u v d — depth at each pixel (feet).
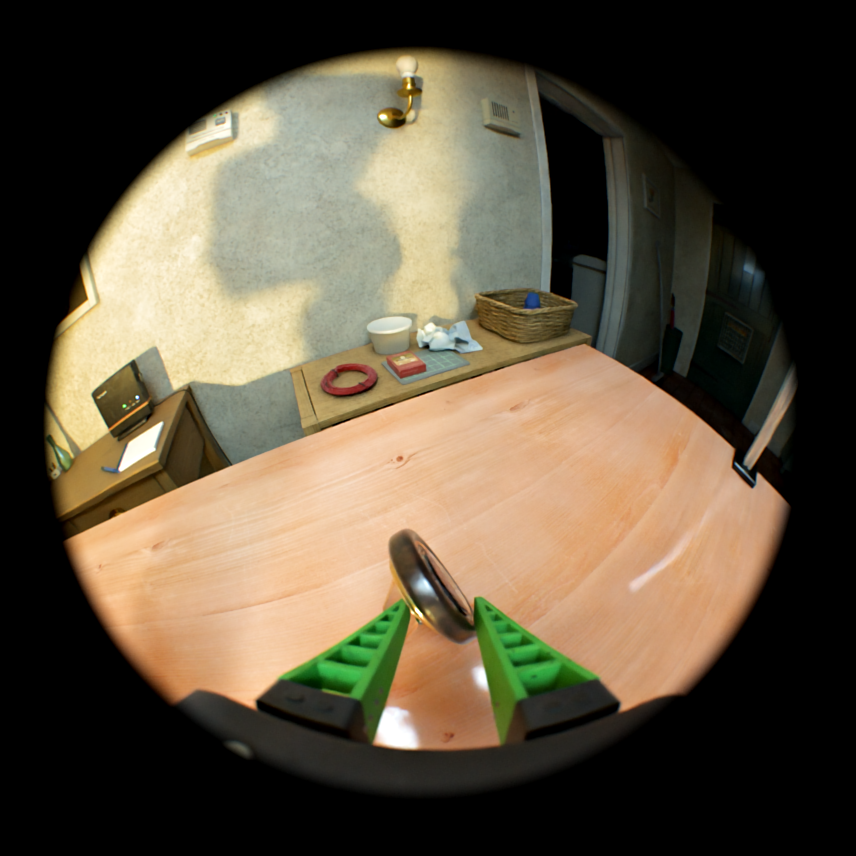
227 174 1.126
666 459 0.835
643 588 0.493
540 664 0.164
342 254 2.144
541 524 0.730
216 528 0.743
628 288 4.368
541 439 1.002
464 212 2.358
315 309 2.324
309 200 1.690
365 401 1.907
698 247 3.907
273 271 1.931
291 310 2.216
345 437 1.084
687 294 5.243
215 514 0.789
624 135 1.944
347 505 0.833
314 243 1.964
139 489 1.160
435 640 0.508
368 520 0.789
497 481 0.871
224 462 2.478
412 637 0.517
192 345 1.852
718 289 3.974
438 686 0.411
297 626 0.524
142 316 1.377
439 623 0.335
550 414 1.113
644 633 0.386
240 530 0.747
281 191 1.511
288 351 2.411
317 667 0.169
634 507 0.709
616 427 1.016
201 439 2.093
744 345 3.734
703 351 5.498
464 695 0.386
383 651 0.216
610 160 2.656
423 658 0.472
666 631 0.357
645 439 0.939
